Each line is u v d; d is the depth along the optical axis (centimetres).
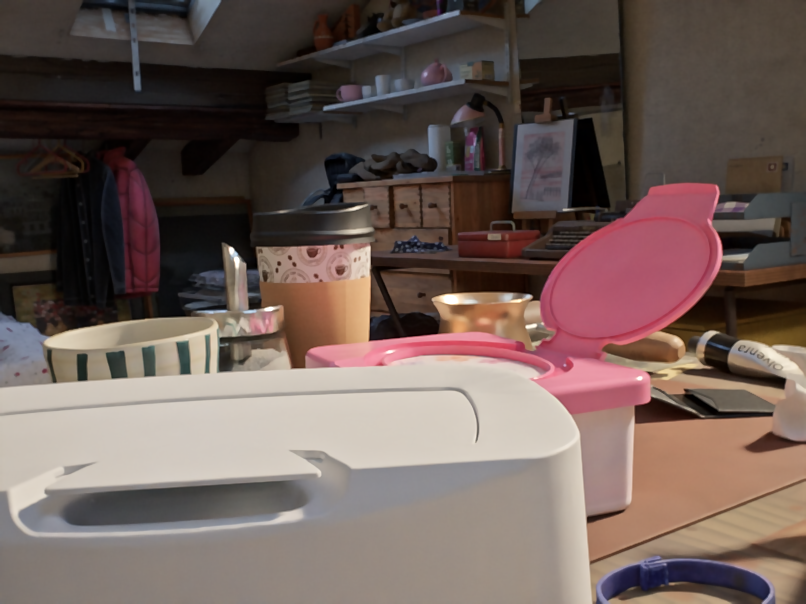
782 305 234.5
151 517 23.9
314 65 476.8
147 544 21.7
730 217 192.2
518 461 23.2
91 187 458.1
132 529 22.0
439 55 411.3
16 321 485.5
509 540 23.2
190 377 34.4
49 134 435.8
